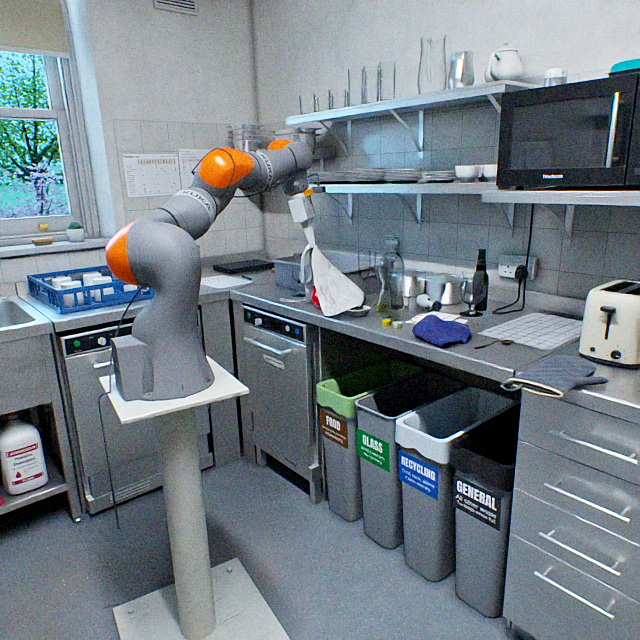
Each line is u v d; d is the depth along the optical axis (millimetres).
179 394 1346
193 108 2858
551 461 1353
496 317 1870
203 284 2593
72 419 2158
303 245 3024
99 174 2672
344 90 2537
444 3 2038
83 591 1857
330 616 1722
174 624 1693
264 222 3283
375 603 1769
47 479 2171
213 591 1823
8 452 2038
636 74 1255
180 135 2839
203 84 2868
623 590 1272
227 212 3115
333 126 2642
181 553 1544
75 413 2116
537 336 1639
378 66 2348
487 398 2020
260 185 1766
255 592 1814
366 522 2079
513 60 1717
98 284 2160
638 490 1197
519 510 1459
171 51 2723
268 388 2373
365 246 2635
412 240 2394
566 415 1296
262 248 3326
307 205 1967
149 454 2368
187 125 2853
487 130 2003
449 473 1723
